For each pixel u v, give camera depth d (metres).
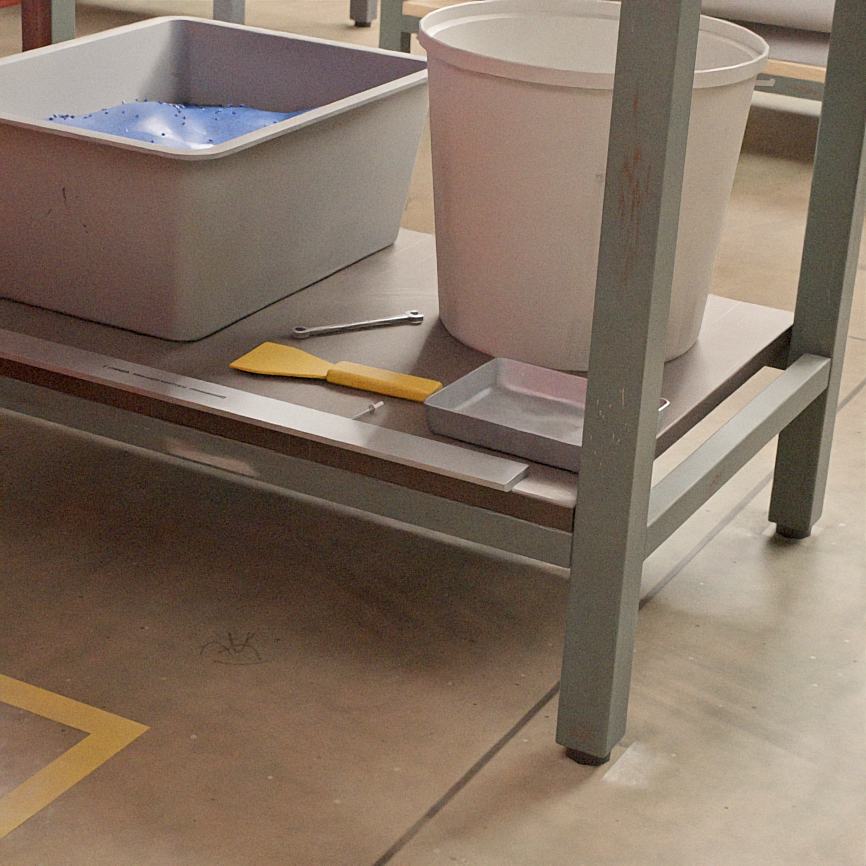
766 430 1.626
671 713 1.537
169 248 1.598
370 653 1.598
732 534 1.834
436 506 1.449
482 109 1.562
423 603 1.680
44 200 1.640
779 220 2.758
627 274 1.315
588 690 1.435
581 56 1.773
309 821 1.380
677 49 1.253
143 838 1.351
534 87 1.529
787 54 2.949
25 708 1.494
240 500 1.845
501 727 1.506
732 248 2.630
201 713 1.501
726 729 1.520
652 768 1.464
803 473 1.800
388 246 1.909
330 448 1.478
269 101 1.962
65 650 1.577
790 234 2.701
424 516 1.457
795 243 2.665
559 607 1.686
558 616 1.671
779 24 2.950
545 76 1.516
